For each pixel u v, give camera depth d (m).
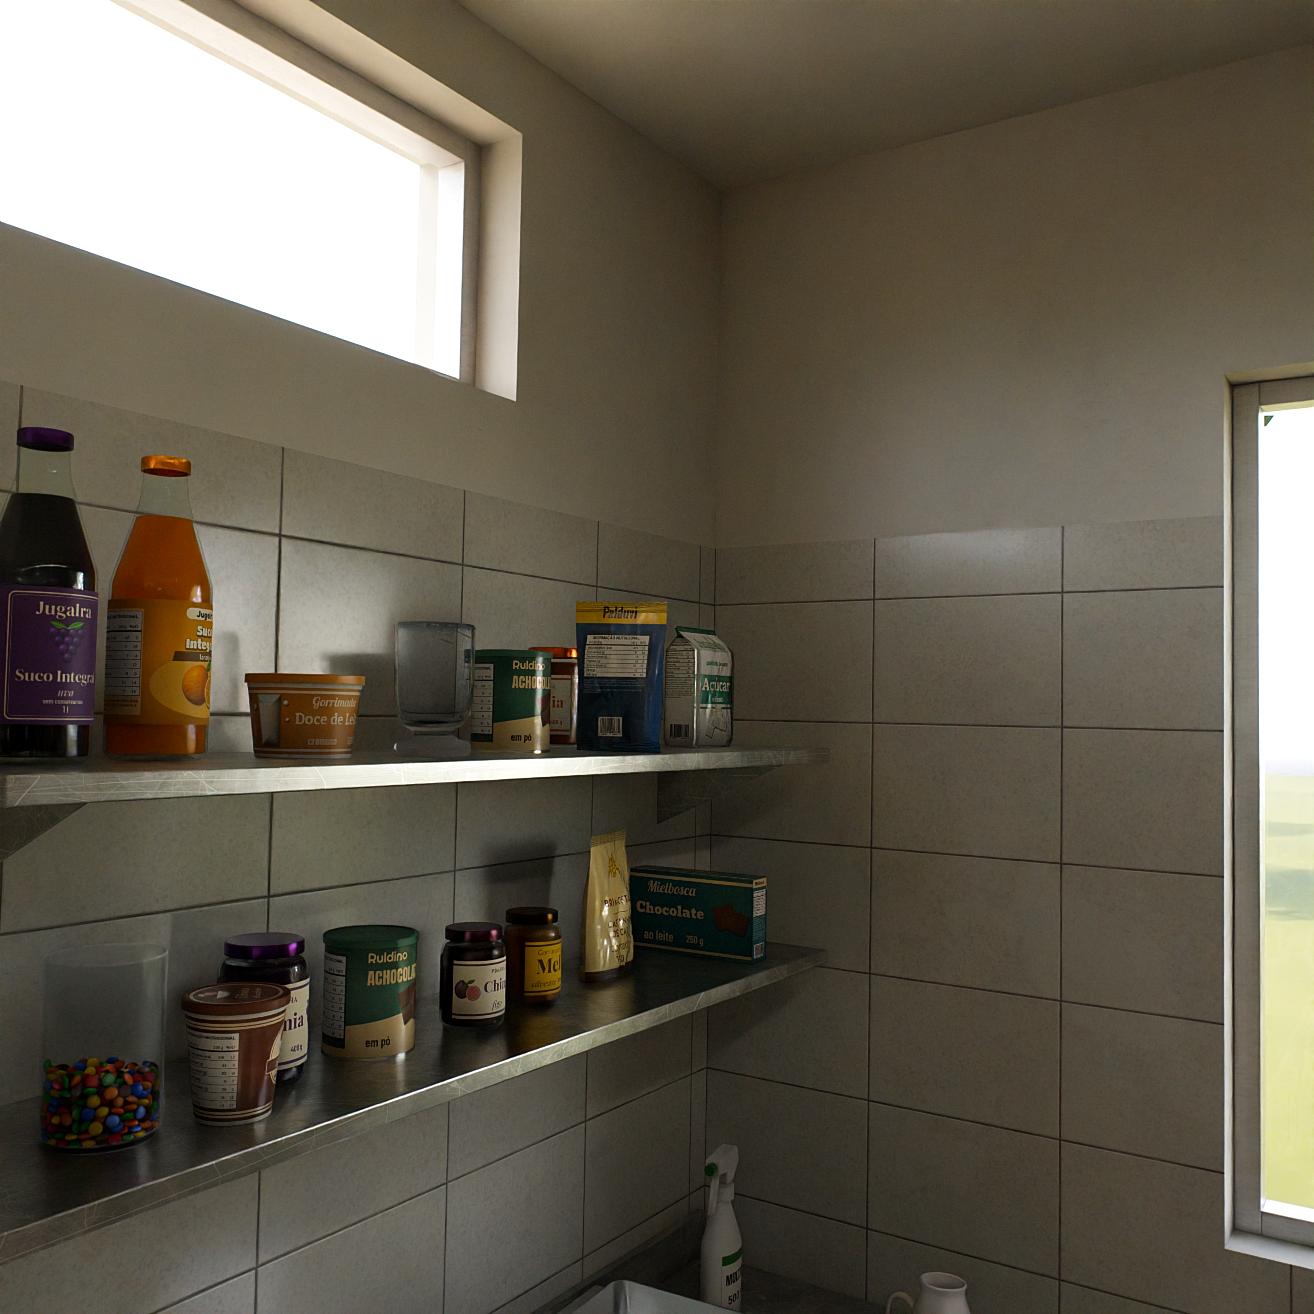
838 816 2.019
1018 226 1.899
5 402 1.121
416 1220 1.547
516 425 1.722
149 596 1.076
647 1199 1.978
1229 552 1.757
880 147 2.020
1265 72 1.716
